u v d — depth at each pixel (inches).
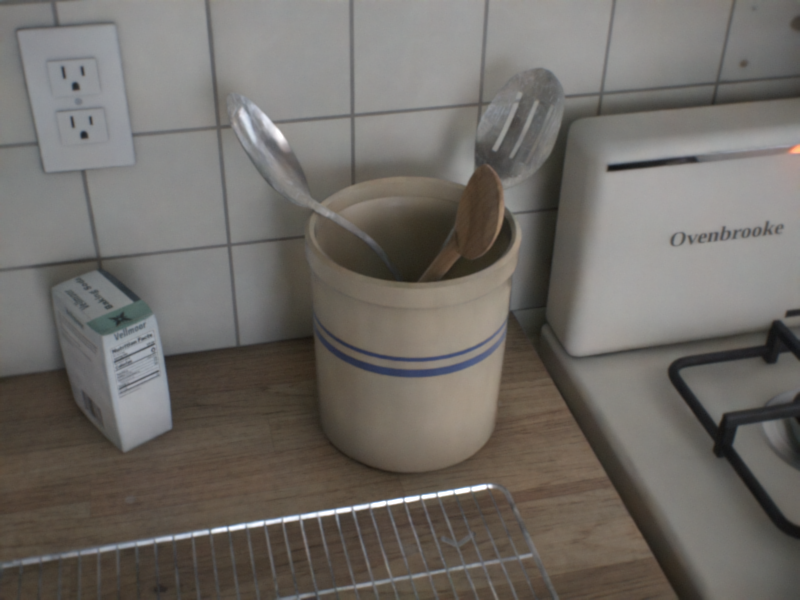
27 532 29.57
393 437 30.64
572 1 32.20
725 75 35.03
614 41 33.33
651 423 33.54
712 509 30.43
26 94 29.92
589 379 35.37
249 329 36.48
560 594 27.95
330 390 31.12
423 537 29.57
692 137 32.16
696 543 29.34
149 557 28.86
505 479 31.53
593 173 31.94
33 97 29.82
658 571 28.64
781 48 34.94
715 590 27.97
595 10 32.56
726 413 31.45
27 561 27.98
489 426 32.25
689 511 30.36
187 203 33.11
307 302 36.39
